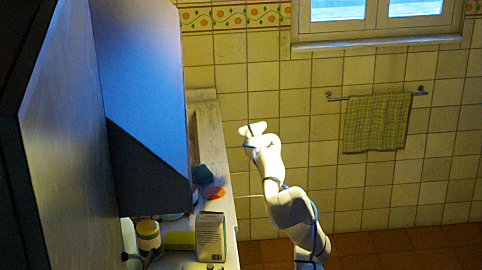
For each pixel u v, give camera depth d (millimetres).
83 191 866
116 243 1179
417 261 3554
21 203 600
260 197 3580
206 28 3066
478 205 3754
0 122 557
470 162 3597
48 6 762
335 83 3274
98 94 1081
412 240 3696
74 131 830
